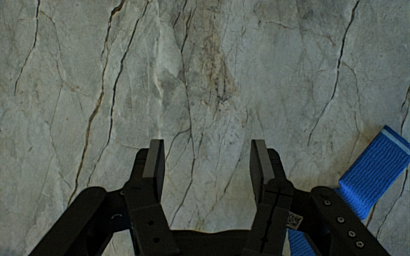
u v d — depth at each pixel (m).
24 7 0.593
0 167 0.622
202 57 0.591
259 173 0.176
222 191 0.612
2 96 0.610
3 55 0.602
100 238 0.162
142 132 0.607
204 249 0.134
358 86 0.586
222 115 0.599
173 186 0.615
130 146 0.610
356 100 0.588
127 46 0.593
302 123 0.595
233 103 0.596
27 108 0.610
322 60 0.584
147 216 0.140
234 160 0.606
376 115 0.590
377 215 0.607
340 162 0.600
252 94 0.594
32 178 0.622
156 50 0.592
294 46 0.583
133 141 0.609
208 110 0.599
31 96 0.608
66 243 0.134
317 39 0.581
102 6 0.588
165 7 0.585
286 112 0.595
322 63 0.584
